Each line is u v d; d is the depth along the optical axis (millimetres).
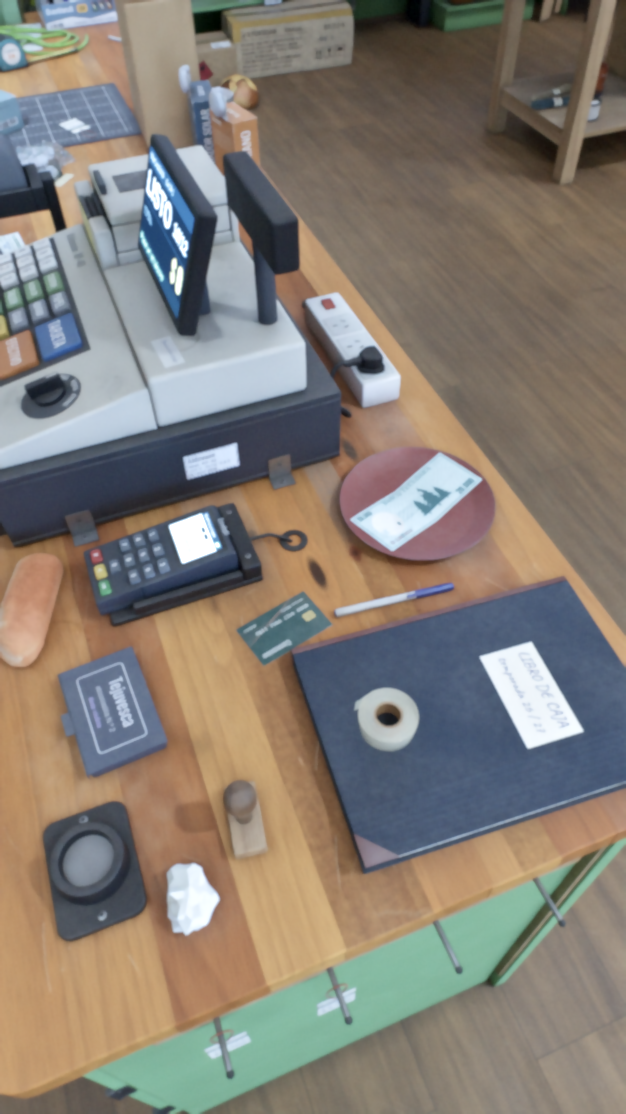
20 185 1039
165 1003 574
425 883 626
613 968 1384
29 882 632
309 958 592
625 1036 1317
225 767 693
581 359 2530
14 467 796
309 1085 1281
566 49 4375
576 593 784
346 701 710
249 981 583
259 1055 1042
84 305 896
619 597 1910
